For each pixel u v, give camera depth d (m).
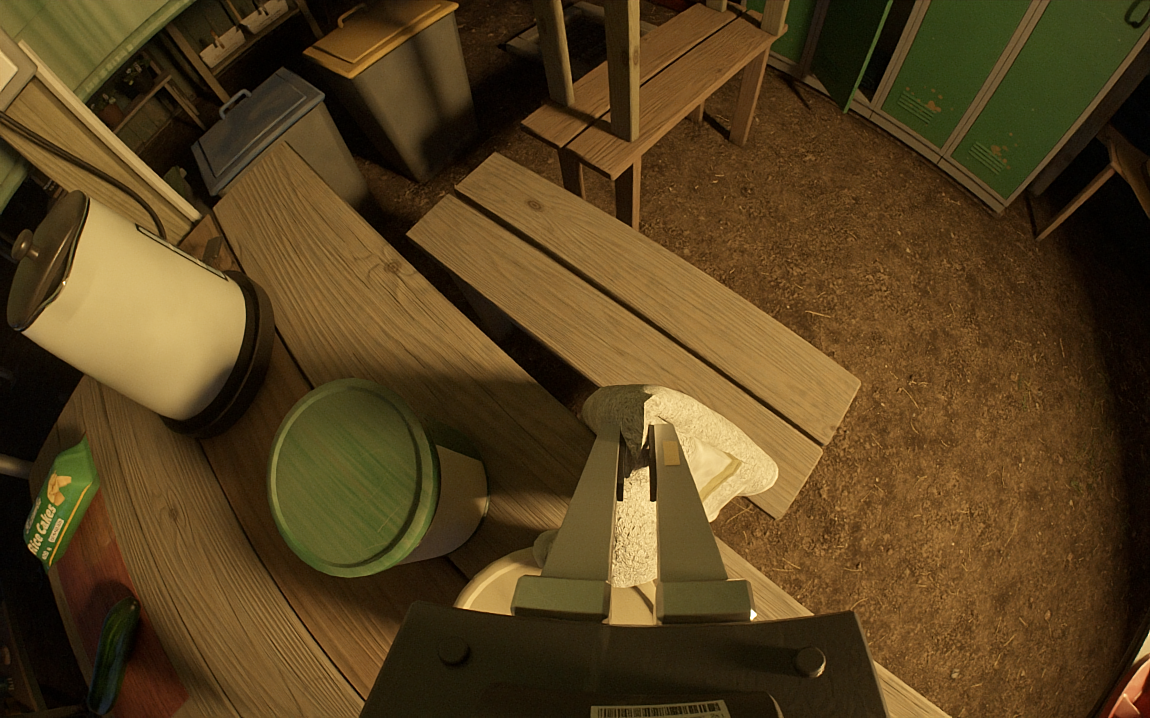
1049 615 0.638
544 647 0.071
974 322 1.019
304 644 0.264
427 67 1.088
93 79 0.325
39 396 1.344
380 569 0.187
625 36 0.594
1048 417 0.867
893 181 1.238
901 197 1.211
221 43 1.646
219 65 1.698
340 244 0.408
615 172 0.788
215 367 0.312
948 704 0.629
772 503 0.543
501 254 0.739
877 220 1.186
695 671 0.063
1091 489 0.745
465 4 1.944
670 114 0.833
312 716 0.238
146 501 0.321
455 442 0.271
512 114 1.505
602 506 0.120
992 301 1.034
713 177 1.301
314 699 0.245
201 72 1.617
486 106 1.543
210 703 0.237
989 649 0.662
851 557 0.850
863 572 0.830
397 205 1.395
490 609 0.178
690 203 1.271
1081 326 0.944
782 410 0.591
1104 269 1.002
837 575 0.839
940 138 1.110
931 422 0.938
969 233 1.134
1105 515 0.697
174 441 0.345
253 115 0.904
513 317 0.691
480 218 0.775
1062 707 0.495
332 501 0.203
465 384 0.338
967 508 0.832
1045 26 0.574
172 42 1.735
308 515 0.201
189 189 0.942
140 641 0.258
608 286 0.694
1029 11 0.585
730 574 0.264
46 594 0.916
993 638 0.672
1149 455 0.708
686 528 0.109
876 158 1.282
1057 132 0.737
